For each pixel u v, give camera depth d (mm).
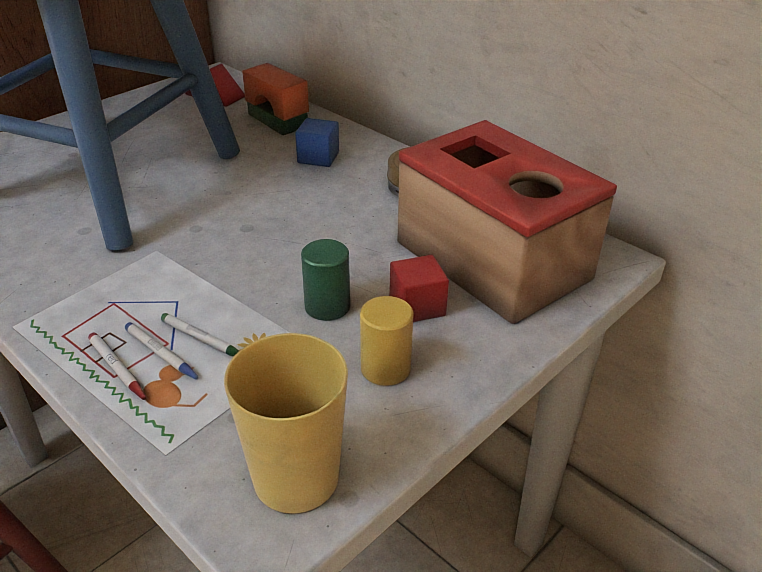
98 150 662
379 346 546
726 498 814
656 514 903
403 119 908
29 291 661
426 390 569
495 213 592
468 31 780
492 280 628
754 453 762
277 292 663
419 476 506
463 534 1015
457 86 824
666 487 871
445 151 677
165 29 750
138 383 562
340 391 429
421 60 844
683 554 883
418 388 570
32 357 594
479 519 1034
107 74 1024
